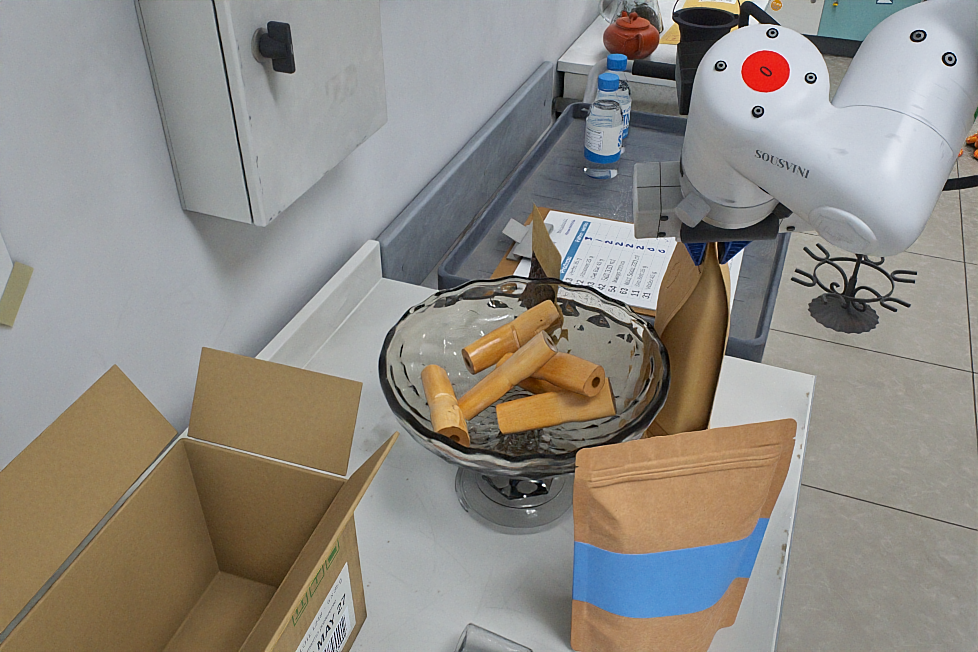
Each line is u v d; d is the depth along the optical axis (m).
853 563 1.910
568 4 1.797
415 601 0.763
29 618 0.558
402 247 1.230
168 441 0.675
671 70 1.619
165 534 0.687
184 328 0.844
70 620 0.597
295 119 0.782
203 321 0.870
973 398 2.341
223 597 0.758
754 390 0.986
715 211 0.595
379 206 1.183
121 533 0.633
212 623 0.738
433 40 1.227
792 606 1.822
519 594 0.769
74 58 0.649
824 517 2.012
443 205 1.339
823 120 0.485
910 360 2.468
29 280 0.650
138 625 0.676
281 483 0.676
